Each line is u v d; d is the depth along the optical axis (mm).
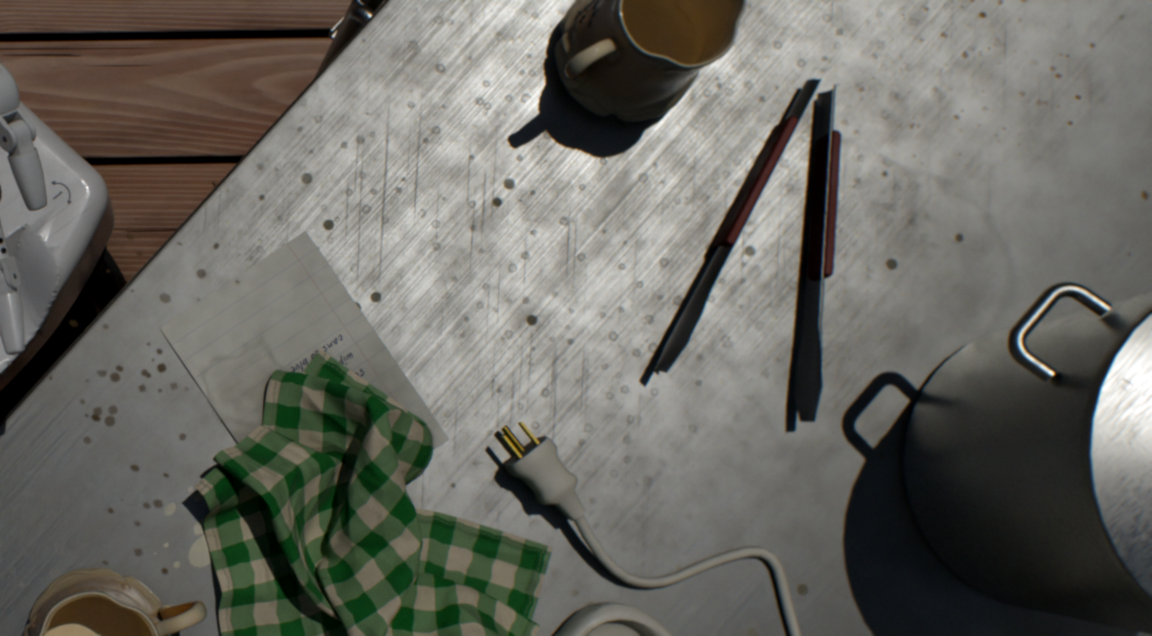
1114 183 822
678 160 823
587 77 779
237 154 1737
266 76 1744
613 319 816
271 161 822
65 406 811
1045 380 683
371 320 815
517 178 822
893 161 823
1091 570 664
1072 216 821
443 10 829
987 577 767
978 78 827
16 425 811
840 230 820
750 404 812
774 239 819
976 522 740
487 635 768
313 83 826
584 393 813
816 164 818
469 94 825
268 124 1740
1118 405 639
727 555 800
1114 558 639
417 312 816
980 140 824
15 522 807
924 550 807
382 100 825
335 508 803
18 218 1346
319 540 803
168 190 1733
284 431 804
